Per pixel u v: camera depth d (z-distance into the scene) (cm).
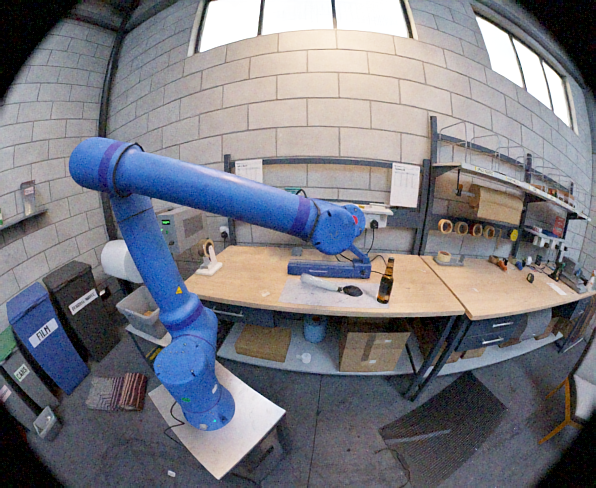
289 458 76.8
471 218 125.9
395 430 87.7
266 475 58.8
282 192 38.2
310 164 133.8
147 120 131.8
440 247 139.9
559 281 74.8
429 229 130.0
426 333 127.3
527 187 70.7
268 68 108.3
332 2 78.8
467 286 92.2
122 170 25.3
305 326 148.5
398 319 124.9
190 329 53.1
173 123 131.9
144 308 120.2
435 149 108.2
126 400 82.5
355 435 89.8
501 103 80.0
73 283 95.0
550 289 69.7
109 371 106.5
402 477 54.5
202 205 33.5
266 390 125.9
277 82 112.9
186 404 38.9
